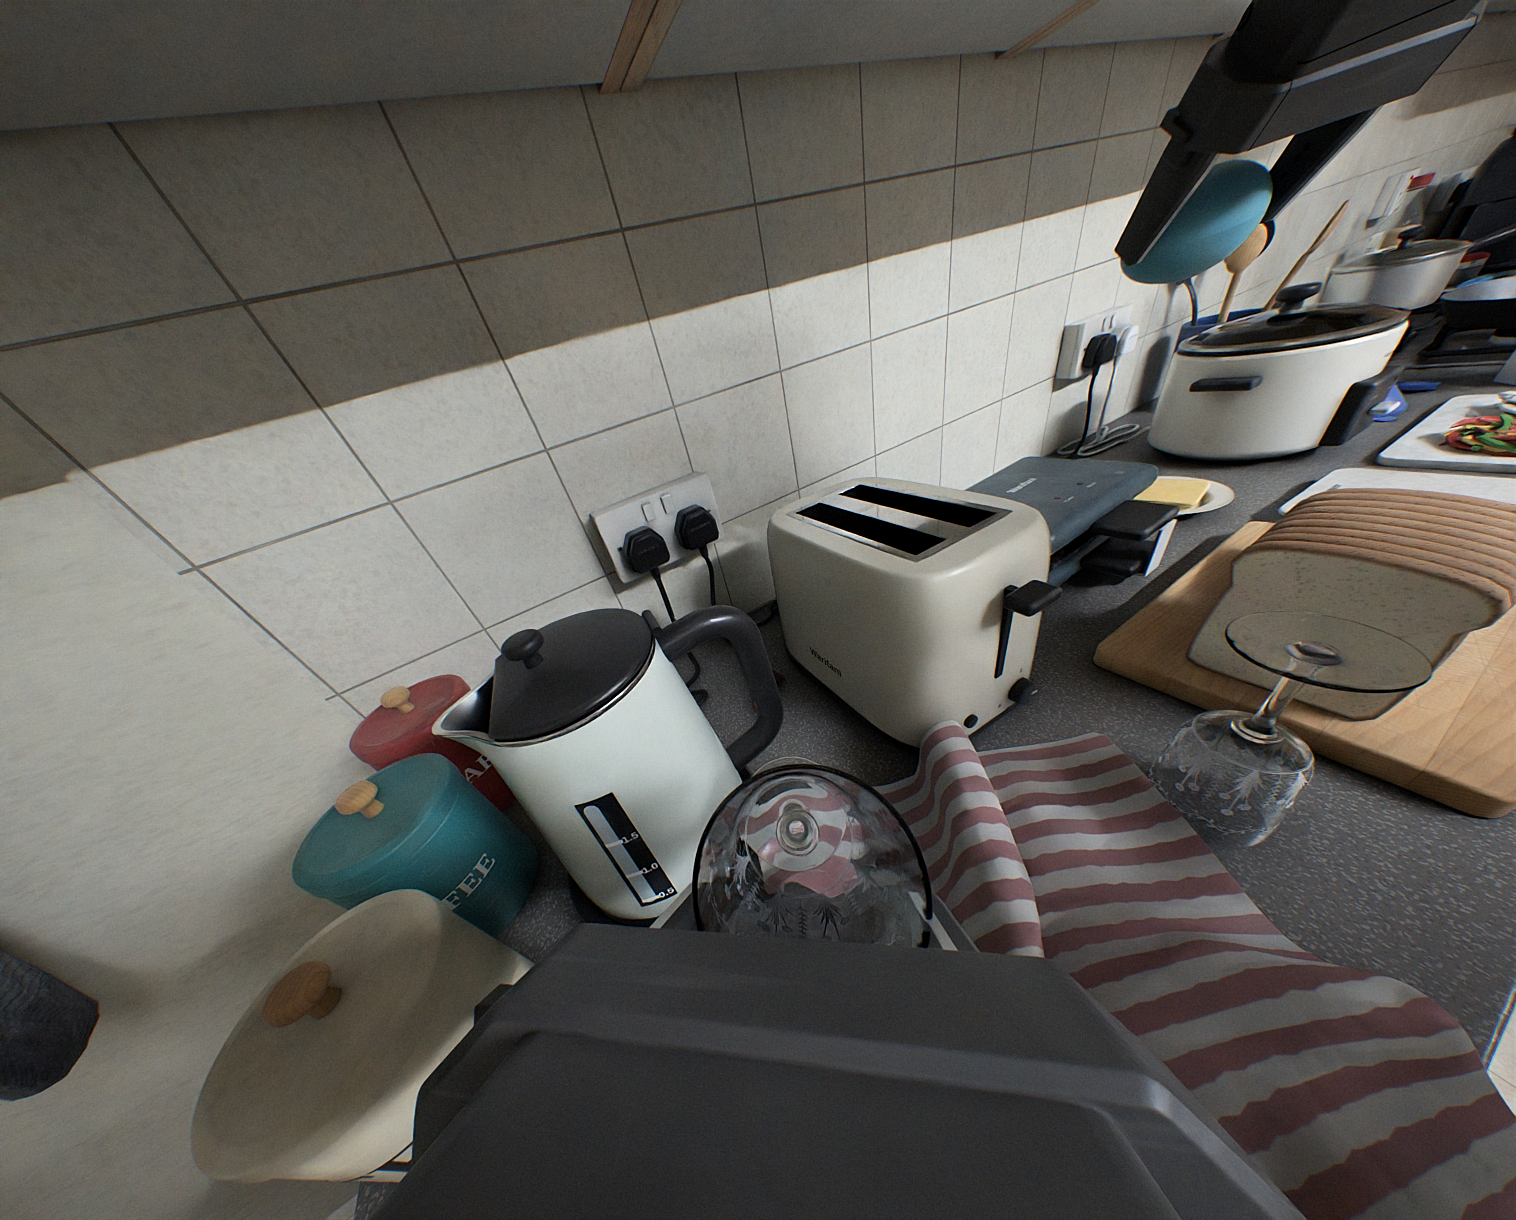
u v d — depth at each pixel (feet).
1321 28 0.618
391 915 0.763
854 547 1.117
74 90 0.718
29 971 1.188
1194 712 1.165
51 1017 1.170
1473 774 0.849
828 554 1.151
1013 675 1.183
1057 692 1.323
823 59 1.263
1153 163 2.202
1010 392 2.405
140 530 1.055
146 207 0.877
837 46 1.221
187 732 1.279
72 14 0.613
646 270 1.337
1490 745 0.881
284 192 0.951
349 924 0.769
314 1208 2.459
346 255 1.032
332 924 0.776
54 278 0.861
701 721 0.985
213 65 0.746
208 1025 1.692
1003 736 1.246
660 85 1.176
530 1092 0.172
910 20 1.202
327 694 1.398
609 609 0.961
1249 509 1.837
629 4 0.875
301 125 0.926
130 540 1.067
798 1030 0.187
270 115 0.902
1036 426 2.655
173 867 1.407
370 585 1.331
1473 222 3.687
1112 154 2.047
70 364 0.911
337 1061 0.598
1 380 0.879
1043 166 1.887
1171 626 1.335
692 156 1.275
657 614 1.885
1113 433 2.878
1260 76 0.674
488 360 1.243
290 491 1.156
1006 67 1.622
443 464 1.293
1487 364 2.370
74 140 0.812
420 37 0.810
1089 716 1.231
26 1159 1.568
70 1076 1.523
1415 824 0.863
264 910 1.610
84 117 0.770
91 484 0.990
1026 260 2.062
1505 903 0.748
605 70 1.041
